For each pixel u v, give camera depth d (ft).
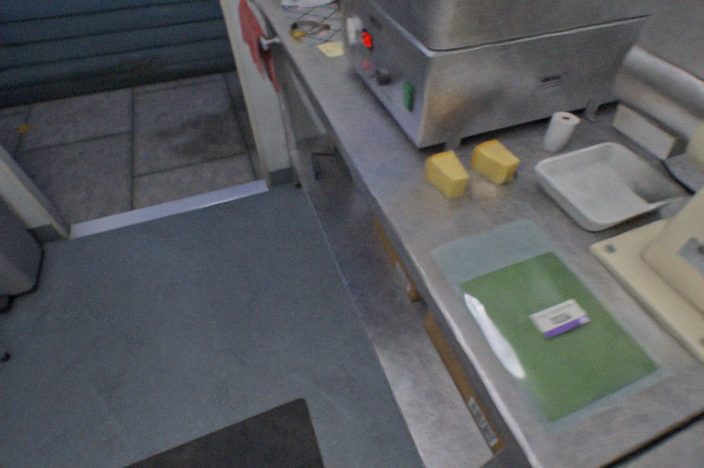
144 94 8.340
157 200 6.168
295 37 3.313
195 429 3.944
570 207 1.875
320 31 3.345
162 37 8.070
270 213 5.998
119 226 5.770
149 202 6.136
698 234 1.426
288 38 3.298
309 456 3.784
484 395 1.406
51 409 4.055
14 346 4.511
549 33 1.970
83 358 4.425
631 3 2.021
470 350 1.448
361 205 5.029
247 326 4.716
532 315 1.444
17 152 6.947
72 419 3.993
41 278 5.147
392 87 2.281
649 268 1.656
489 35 1.830
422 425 3.272
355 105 2.592
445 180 1.947
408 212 1.928
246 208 6.064
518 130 2.418
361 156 2.224
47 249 5.474
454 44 1.792
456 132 2.194
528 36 1.939
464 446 3.169
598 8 1.962
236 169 6.703
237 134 7.395
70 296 4.968
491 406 1.376
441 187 2.005
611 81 2.407
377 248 4.552
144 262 5.342
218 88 8.548
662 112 1.471
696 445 1.243
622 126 1.684
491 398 1.358
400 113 2.276
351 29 2.593
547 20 1.895
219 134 7.383
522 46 1.950
